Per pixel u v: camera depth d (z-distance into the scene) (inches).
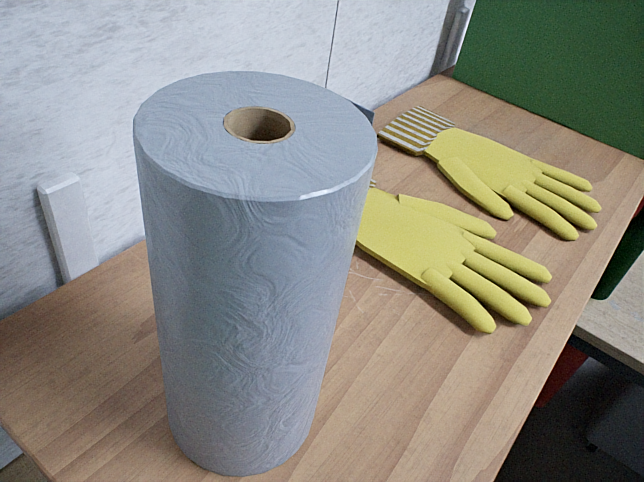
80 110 13.09
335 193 6.79
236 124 7.98
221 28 15.47
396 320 15.59
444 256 17.01
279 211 6.56
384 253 16.92
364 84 24.25
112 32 12.72
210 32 15.21
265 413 9.92
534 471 71.52
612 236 20.21
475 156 22.02
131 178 15.61
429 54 28.43
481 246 17.83
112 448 11.69
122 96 13.89
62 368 12.96
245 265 7.13
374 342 14.87
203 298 7.72
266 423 10.19
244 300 7.61
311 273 7.65
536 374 14.81
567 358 66.71
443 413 13.48
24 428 11.75
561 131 26.21
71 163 13.67
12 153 12.23
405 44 25.54
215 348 8.47
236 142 7.20
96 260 15.55
